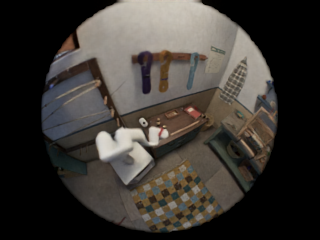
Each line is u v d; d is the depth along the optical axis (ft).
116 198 2.877
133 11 1.000
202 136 5.705
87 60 1.254
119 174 2.320
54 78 0.959
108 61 1.608
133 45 1.616
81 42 0.976
